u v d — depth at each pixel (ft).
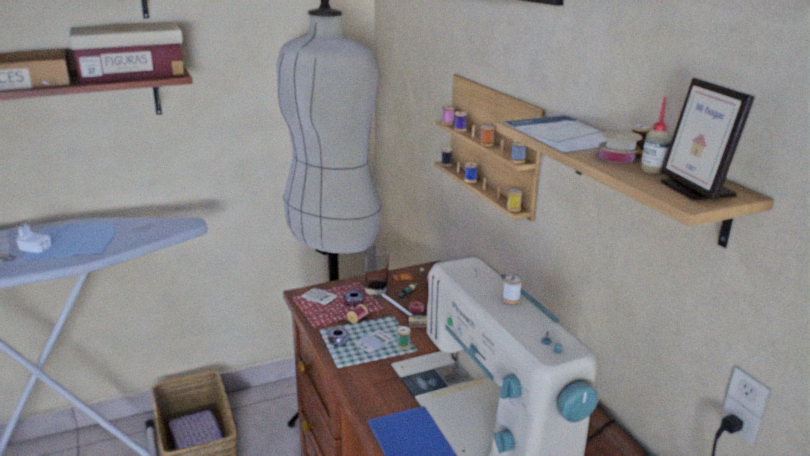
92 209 7.123
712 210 3.066
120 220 6.760
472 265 4.630
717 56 3.408
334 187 6.306
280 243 8.187
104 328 7.688
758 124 3.251
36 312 7.297
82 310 7.501
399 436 4.388
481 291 4.299
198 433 7.719
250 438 7.913
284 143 7.716
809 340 3.173
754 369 3.500
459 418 4.560
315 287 6.205
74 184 6.950
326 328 5.566
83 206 7.073
